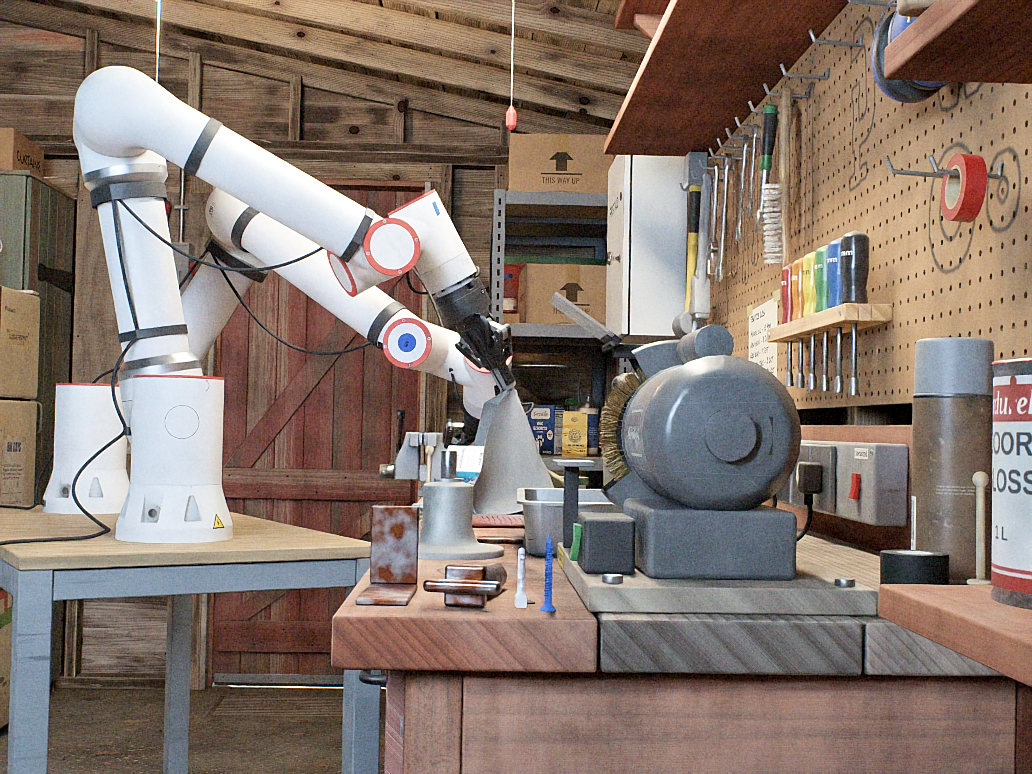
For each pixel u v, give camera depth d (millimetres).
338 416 5042
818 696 958
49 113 5056
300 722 4406
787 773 956
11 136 4472
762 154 1960
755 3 1762
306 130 5083
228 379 5033
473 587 953
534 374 5079
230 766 3833
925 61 720
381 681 1230
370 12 4152
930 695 961
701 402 993
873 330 1548
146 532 1593
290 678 5000
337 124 5086
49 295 4625
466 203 5094
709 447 982
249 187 1680
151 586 1475
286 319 5048
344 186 5018
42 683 1411
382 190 5088
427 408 4970
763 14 1807
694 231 2613
